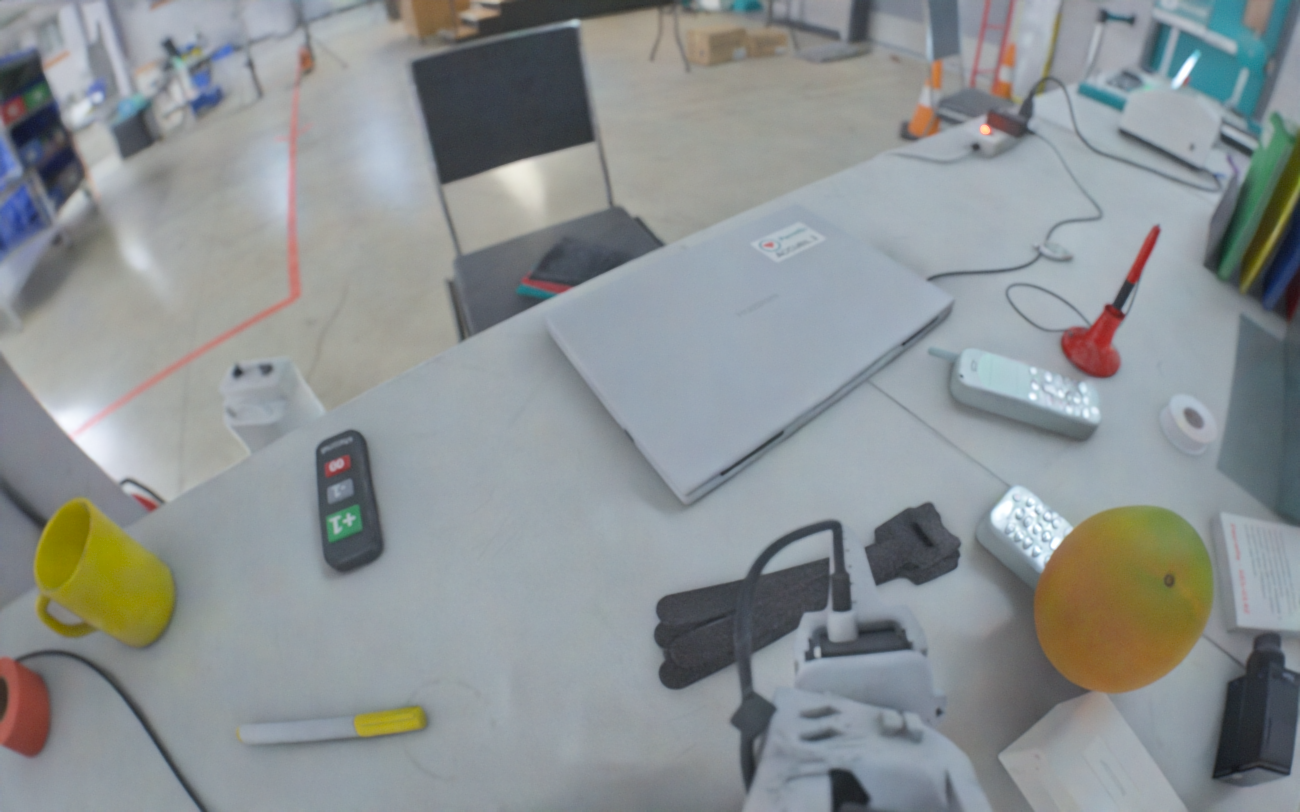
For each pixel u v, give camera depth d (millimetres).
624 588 283
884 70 3861
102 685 139
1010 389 374
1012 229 603
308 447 336
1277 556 242
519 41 948
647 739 216
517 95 991
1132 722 196
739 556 301
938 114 1912
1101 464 343
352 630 238
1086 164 800
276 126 3308
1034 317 475
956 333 456
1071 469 341
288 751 169
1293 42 1783
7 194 1265
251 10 9743
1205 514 296
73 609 128
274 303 1581
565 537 306
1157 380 408
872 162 730
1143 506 209
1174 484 321
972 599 274
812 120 2858
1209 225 671
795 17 4942
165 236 2022
